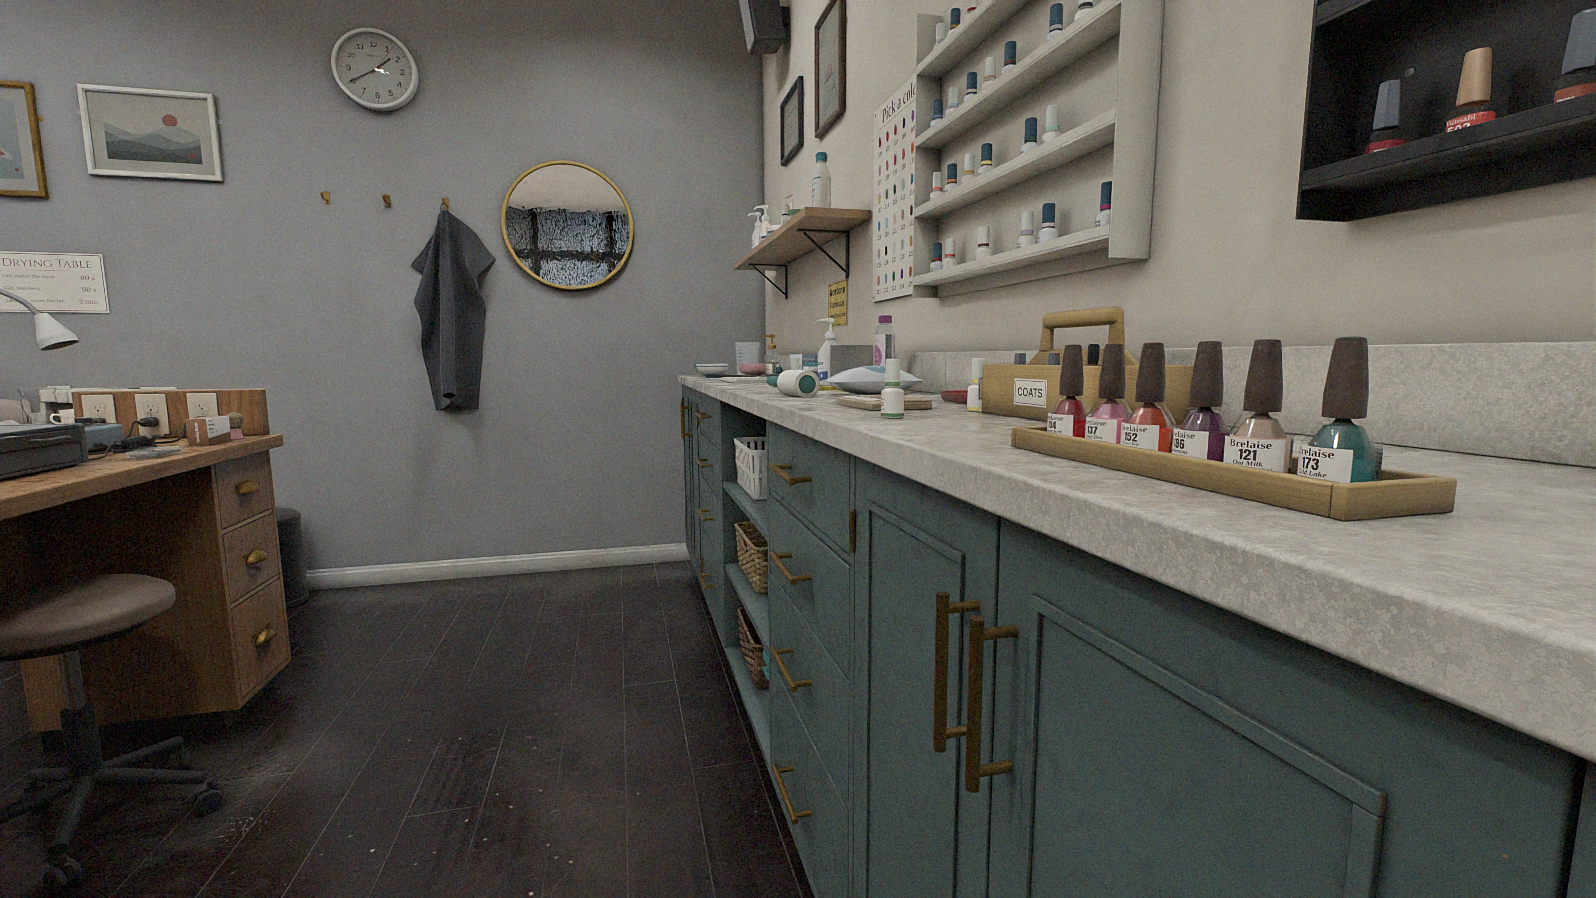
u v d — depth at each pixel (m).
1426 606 0.235
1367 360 0.365
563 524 3.208
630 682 2.104
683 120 3.126
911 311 1.686
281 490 2.893
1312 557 0.280
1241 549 0.305
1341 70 0.652
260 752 1.737
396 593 2.908
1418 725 0.257
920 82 1.466
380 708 1.953
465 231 2.922
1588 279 0.513
